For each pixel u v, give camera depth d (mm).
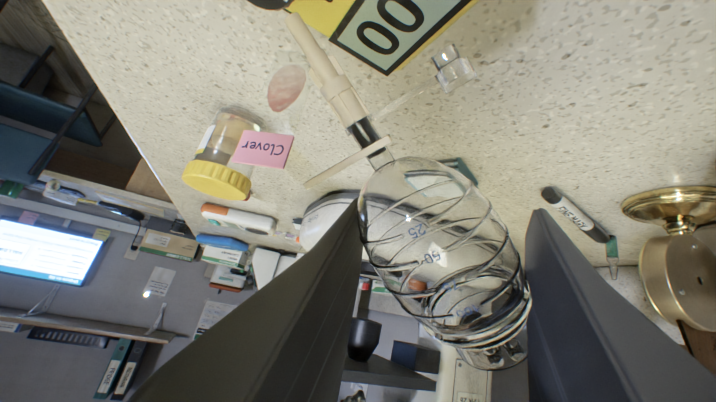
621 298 57
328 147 264
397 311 889
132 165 2123
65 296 1817
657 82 143
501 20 129
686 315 198
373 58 137
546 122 182
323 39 157
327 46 161
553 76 151
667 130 170
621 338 51
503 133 200
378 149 79
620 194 244
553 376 67
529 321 83
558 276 67
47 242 1770
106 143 2098
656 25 119
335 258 76
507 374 538
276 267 925
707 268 218
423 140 226
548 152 210
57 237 1793
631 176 218
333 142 255
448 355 399
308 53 76
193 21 162
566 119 177
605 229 315
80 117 1304
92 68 221
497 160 232
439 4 108
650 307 376
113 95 252
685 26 118
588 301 57
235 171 217
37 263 1731
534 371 78
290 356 59
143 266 1998
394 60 136
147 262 2012
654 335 51
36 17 1442
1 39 1657
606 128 177
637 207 239
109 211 2006
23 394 1652
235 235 848
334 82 75
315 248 77
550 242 72
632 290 398
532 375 79
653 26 120
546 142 200
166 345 1938
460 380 395
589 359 54
